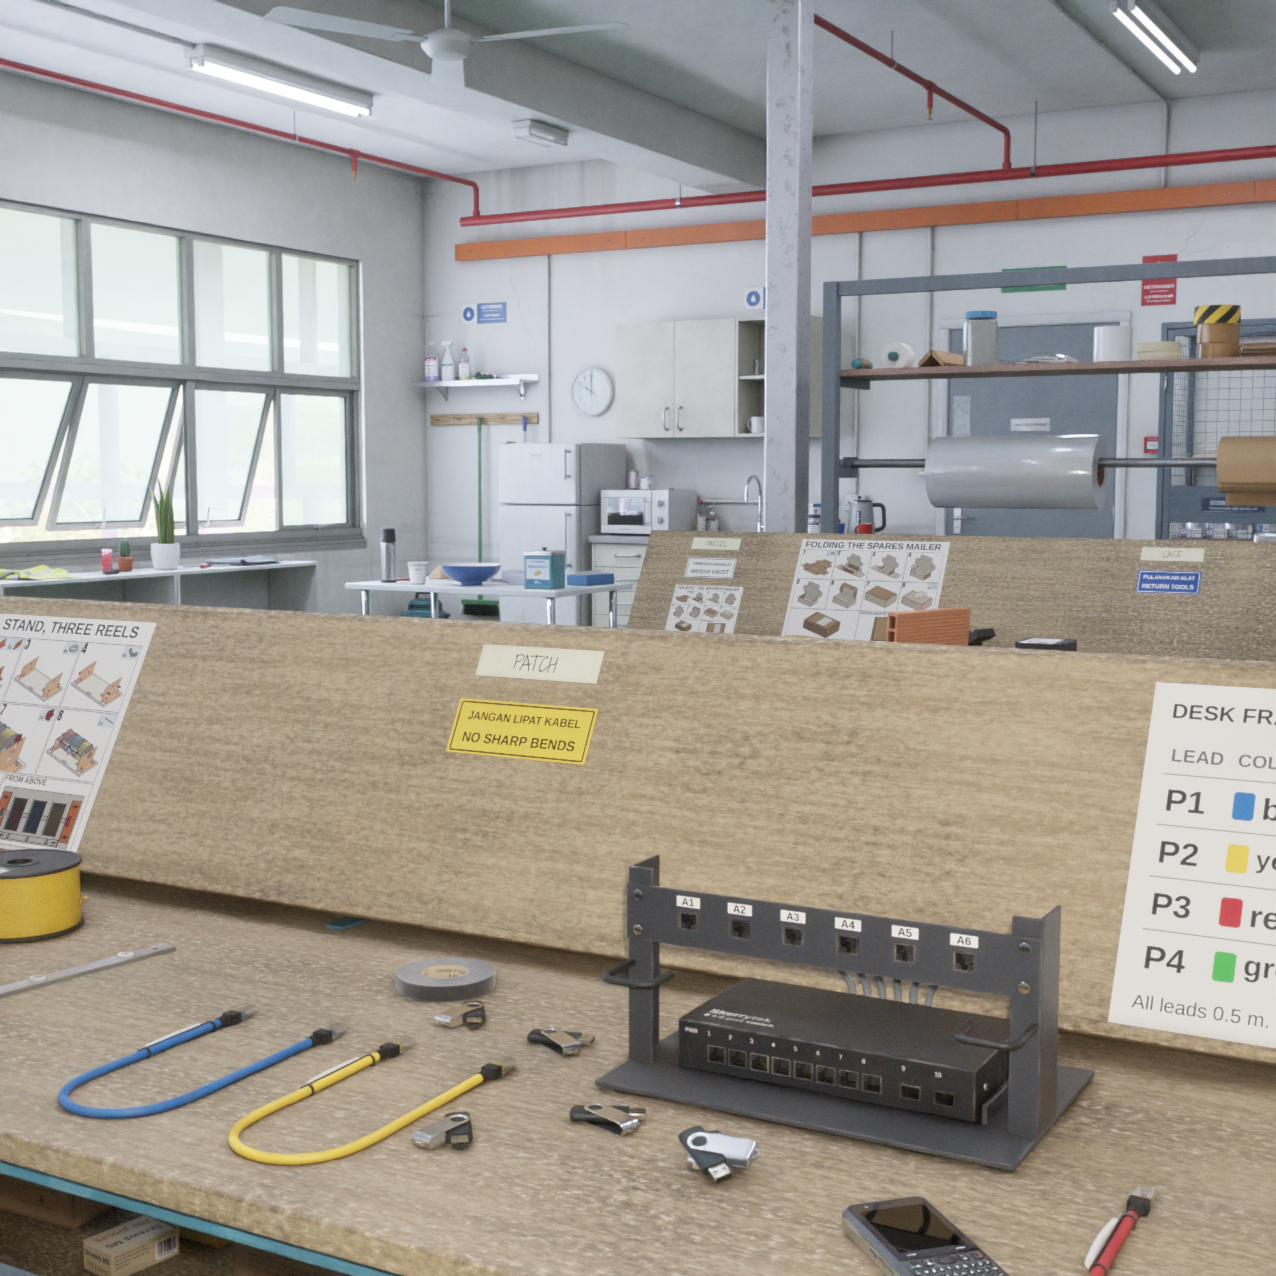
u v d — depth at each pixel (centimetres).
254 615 197.5
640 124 856.6
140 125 893.7
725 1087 128.2
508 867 168.3
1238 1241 104.4
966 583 435.5
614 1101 127.5
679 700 167.3
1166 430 824.3
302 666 191.1
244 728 191.2
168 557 893.2
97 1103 127.1
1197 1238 104.8
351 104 863.5
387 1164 115.9
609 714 170.3
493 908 167.2
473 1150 118.3
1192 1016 134.5
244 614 198.3
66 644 209.6
